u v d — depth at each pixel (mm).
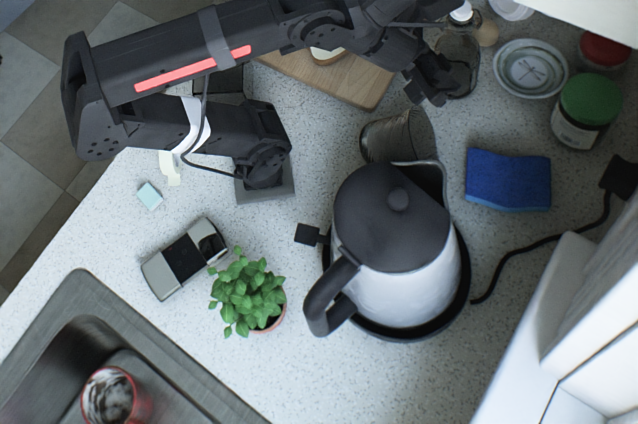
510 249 894
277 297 849
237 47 710
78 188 2095
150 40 712
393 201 725
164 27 719
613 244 611
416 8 789
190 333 933
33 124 2257
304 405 856
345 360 872
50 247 1047
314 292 733
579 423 647
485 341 846
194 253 973
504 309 860
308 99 1075
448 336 858
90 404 1013
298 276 939
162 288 955
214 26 707
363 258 724
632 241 460
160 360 922
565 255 724
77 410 1074
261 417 857
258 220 993
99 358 1091
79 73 775
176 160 1057
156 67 695
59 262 1031
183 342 929
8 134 2259
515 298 863
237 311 838
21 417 984
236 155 896
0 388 952
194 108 839
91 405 1016
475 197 918
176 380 904
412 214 731
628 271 393
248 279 855
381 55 789
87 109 679
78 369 1056
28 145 2219
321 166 1013
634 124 939
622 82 973
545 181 902
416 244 716
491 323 855
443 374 838
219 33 701
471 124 993
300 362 882
